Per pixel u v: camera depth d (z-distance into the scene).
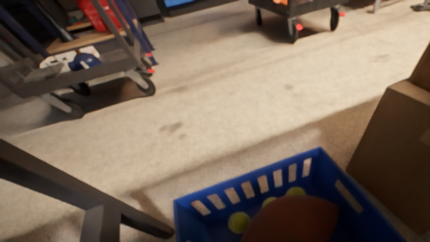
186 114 0.791
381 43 0.984
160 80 1.038
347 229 0.398
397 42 0.968
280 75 0.902
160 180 0.577
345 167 0.522
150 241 0.457
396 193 0.386
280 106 0.742
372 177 0.428
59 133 0.822
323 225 0.274
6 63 1.607
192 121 0.753
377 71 0.816
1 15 0.816
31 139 0.819
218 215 0.443
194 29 1.606
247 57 1.088
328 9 1.485
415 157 0.312
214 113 0.769
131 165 0.636
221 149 0.630
